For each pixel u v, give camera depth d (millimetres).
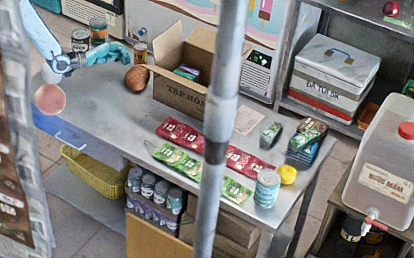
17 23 499
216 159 504
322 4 2915
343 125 3307
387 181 1870
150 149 2127
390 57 3571
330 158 3269
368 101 3486
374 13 2890
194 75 2374
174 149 2107
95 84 2370
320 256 2263
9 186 648
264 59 3298
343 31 3640
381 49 3573
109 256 2677
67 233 2750
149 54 3836
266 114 2325
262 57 3299
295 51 3456
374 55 3312
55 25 3987
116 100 2309
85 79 2387
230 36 421
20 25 500
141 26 3666
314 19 3531
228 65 438
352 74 3158
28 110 558
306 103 3375
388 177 1859
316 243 2214
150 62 2509
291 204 1993
